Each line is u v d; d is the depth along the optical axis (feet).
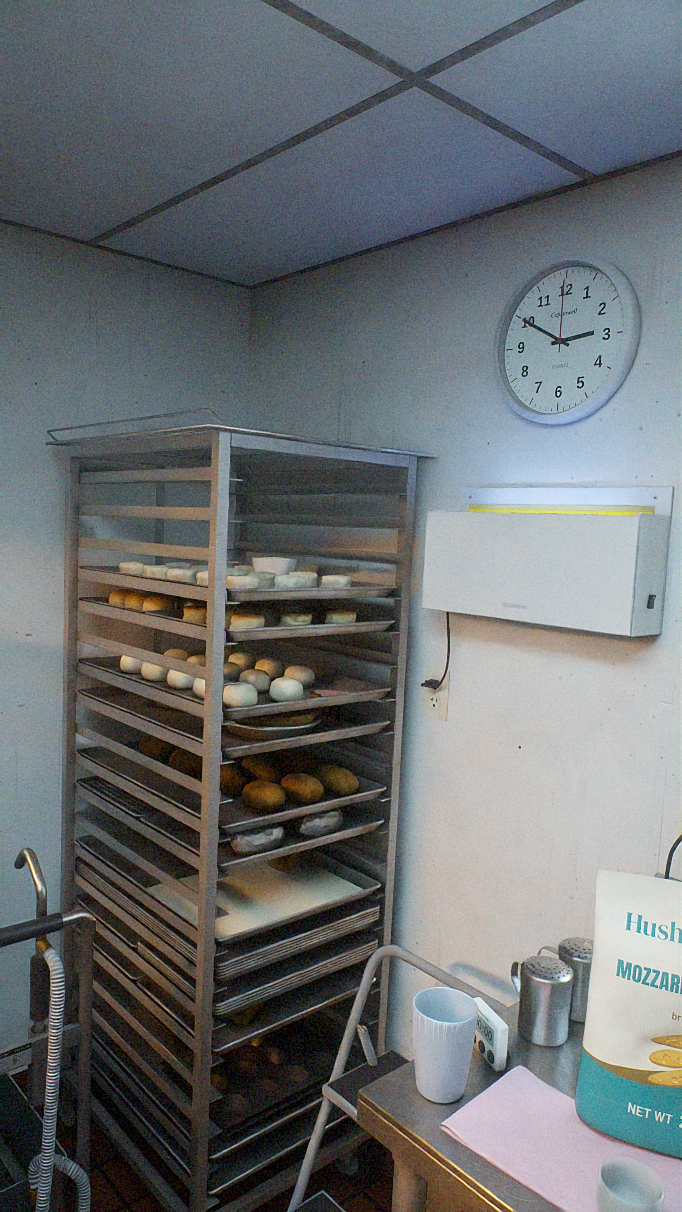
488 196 5.404
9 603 6.637
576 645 5.328
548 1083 3.466
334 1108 6.528
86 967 5.116
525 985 3.754
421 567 6.305
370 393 6.652
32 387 6.574
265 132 4.660
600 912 3.172
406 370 6.351
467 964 6.099
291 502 7.451
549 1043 3.708
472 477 5.911
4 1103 6.487
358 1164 6.629
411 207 5.638
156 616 5.800
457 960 6.170
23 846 6.929
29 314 6.498
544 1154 3.053
